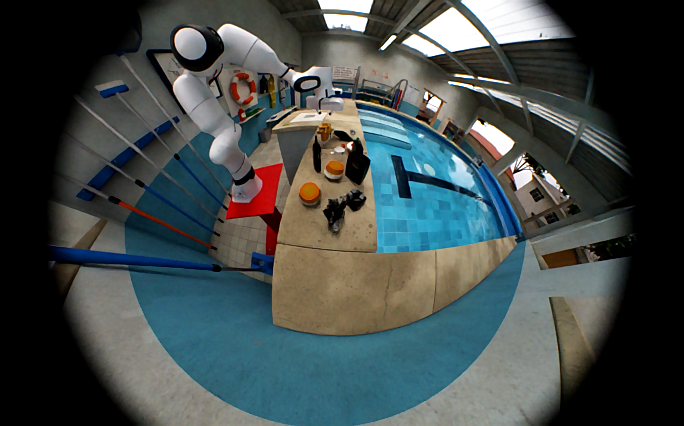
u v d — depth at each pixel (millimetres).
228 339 62
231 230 1090
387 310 261
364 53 1109
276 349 102
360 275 309
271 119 1759
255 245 1078
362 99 2936
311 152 509
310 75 214
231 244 1016
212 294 176
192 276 172
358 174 402
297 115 797
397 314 252
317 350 136
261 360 57
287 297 257
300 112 846
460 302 216
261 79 758
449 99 1631
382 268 321
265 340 118
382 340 175
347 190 426
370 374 60
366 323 240
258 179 524
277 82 1240
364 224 377
